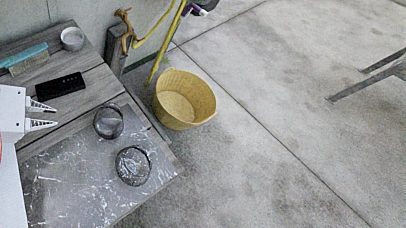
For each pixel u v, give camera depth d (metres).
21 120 0.451
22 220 0.502
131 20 1.220
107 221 0.496
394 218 1.118
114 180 0.547
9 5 0.757
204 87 1.405
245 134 1.403
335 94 1.488
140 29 1.345
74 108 0.672
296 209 1.154
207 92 1.387
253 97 1.562
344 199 1.174
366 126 1.410
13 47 0.838
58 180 0.551
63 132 0.627
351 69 1.681
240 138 1.389
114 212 0.506
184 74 1.469
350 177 1.237
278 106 1.514
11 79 0.746
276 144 1.359
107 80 0.731
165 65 1.761
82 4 0.933
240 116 1.478
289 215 1.139
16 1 0.759
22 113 0.462
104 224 0.493
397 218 1.118
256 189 1.215
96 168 0.565
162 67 1.750
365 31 1.920
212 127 1.438
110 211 0.508
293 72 1.681
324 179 1.235
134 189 0.533
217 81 1.654
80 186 0.541
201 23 2.048
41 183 0.548
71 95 0.701
